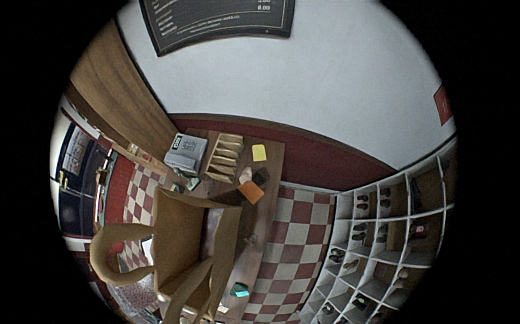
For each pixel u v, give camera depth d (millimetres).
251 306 700
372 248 386
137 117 291
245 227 438
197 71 269
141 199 1254
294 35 131
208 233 419
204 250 385
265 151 569
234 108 436
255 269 358
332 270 727
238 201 480
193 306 84
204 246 393
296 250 1101
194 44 167
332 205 1308
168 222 209
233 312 218
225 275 251
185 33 119
